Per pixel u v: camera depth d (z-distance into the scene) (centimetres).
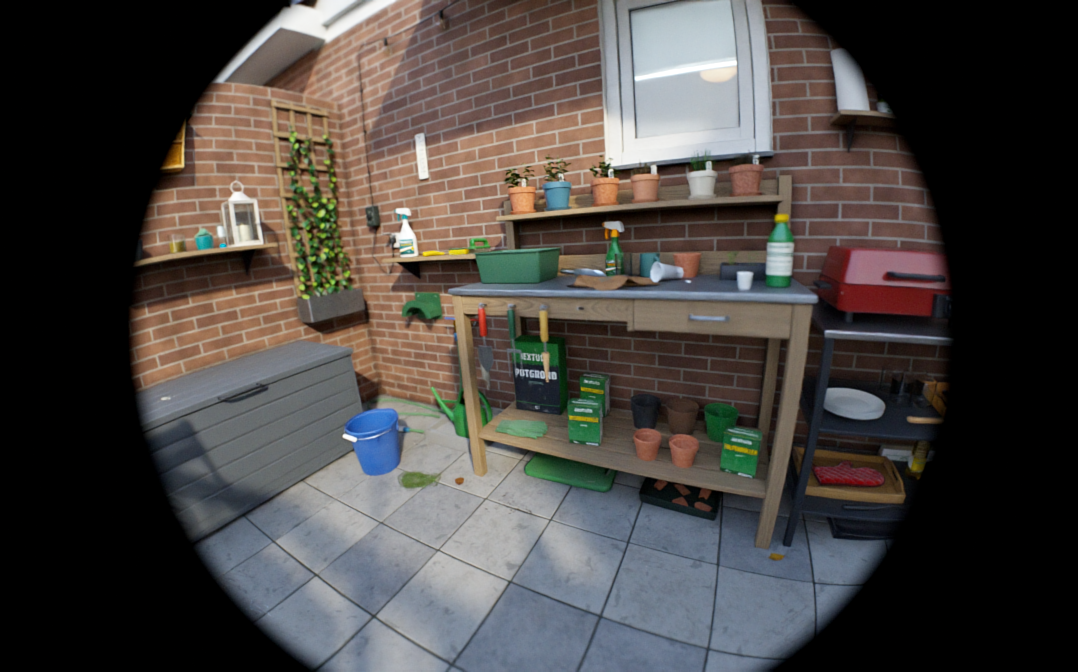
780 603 88.7
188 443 113.9
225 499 125.6
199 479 116.9
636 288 113.4
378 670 78.0
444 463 171.9
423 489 153.3
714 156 127.2
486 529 129.5
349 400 180.1
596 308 116.2
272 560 112.3
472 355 148.6
